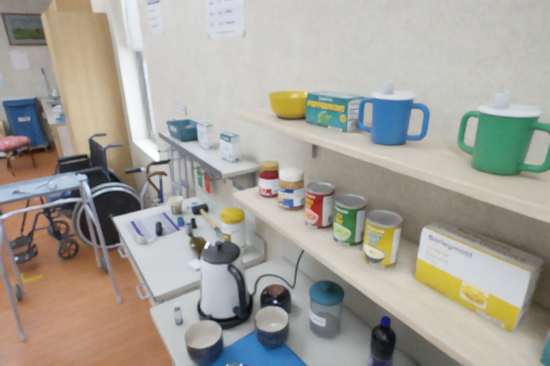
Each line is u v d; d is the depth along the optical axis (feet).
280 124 2.958
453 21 2.227
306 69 3.507
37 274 9.169
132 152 11.827
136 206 10.339
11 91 18.828
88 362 6.610
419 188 2.708
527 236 2.138
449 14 2.238
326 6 3.100
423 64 2.459
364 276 2.428
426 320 2.037
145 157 10.364
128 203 10.158
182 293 4.556
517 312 1.884
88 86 10.775
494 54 2.073
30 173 16.389
